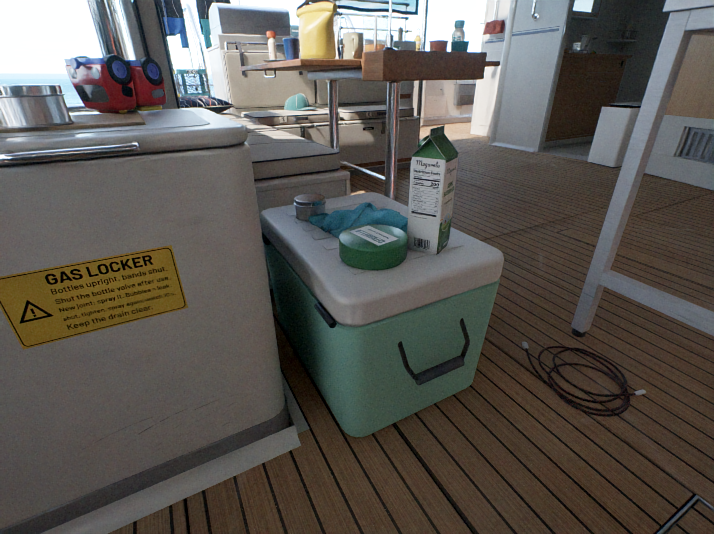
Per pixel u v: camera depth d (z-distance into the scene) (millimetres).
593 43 4161
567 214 1991
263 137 1420
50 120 463
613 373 923
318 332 739
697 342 1032
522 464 714
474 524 619
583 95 3743
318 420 811
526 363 964
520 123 3708
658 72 758
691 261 1477
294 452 742
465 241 785
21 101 440
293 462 723
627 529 610
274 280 1012
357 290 609
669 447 743
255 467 714
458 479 688
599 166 3025
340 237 701
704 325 781
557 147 3842
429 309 674
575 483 679
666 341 1037
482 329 792
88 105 624
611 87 3901
